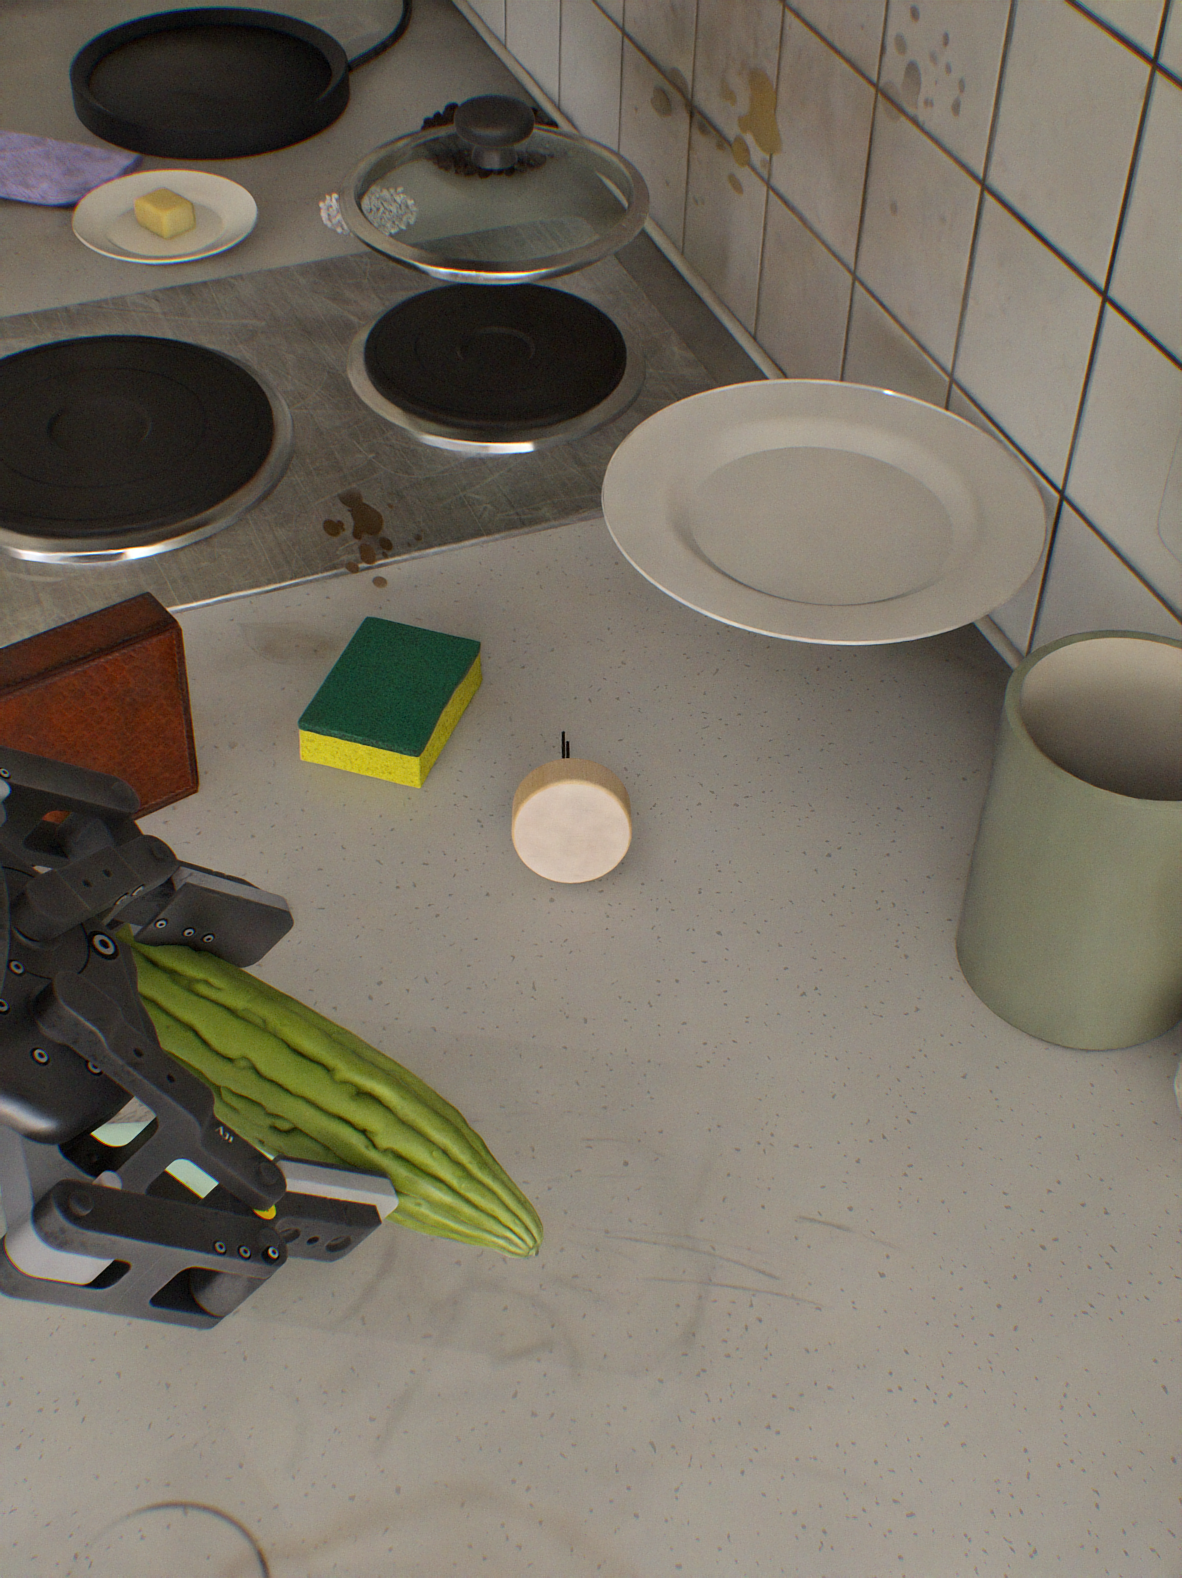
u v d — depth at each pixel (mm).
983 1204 798
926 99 979
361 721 948
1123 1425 733
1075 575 961
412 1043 847
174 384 1152
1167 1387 744
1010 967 840
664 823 940
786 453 996
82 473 1091
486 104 1093
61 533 1058
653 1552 696
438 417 1138
